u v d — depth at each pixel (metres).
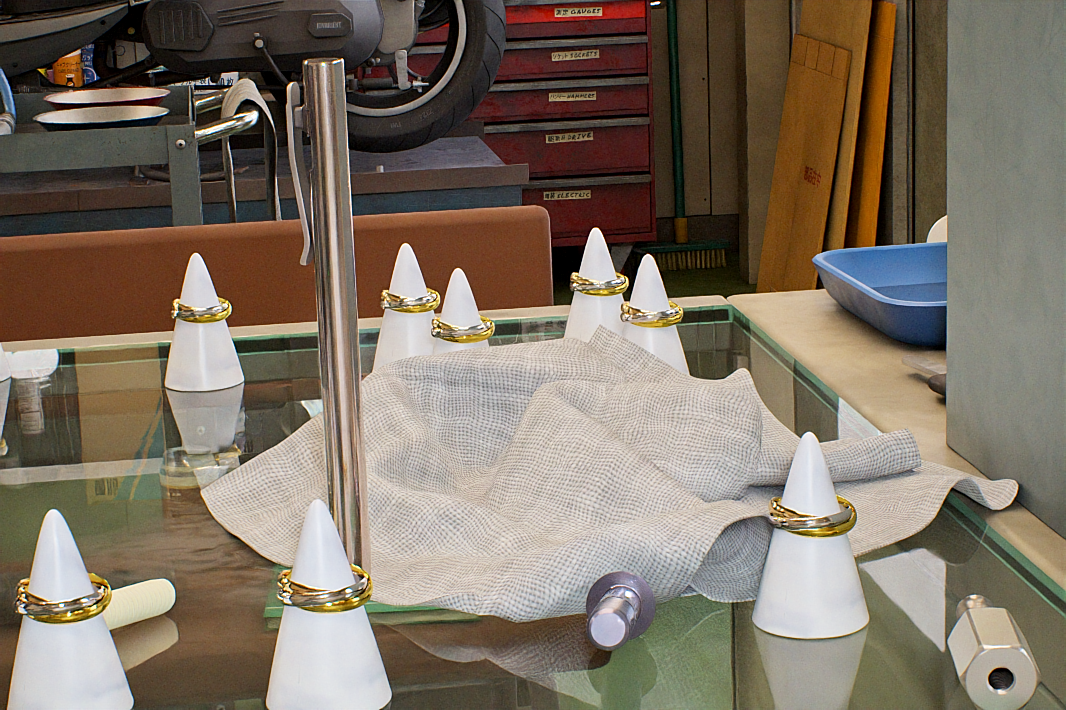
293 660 0.516
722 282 5.521
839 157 4.776
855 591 0.560
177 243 2.095
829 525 0.553
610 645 0.501
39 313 2.088
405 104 4.309
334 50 4.131
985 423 0.680
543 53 5.242
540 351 0.705
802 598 0.555
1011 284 0.650
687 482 0.644
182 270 2.100
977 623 0.515
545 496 0.642
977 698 0.504
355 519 0.573
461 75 4.288
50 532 0.515
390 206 4.130
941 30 4.466
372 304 2.130
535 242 2.143
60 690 0.513
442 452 0.683
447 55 4.315
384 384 0.695
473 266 2.138
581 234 5.352
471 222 2.132
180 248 2.096
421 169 4.333
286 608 0.519
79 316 2.093
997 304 0.663
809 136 4.948
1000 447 0.669
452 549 0.621
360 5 4.130
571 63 5.257
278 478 0.677
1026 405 0.645
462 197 4.146
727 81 5.793
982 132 0.666
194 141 2.404
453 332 0.775
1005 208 0.651
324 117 0.550
